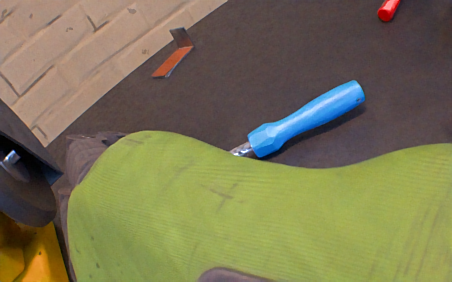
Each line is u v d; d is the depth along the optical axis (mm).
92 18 581
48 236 336
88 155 80
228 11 647
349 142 273
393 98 282
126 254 51
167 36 684
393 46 335
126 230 51
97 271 58
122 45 636
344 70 344
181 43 589
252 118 357
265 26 514
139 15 632
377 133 264
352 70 338
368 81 314
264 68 420
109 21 602
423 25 336
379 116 276
